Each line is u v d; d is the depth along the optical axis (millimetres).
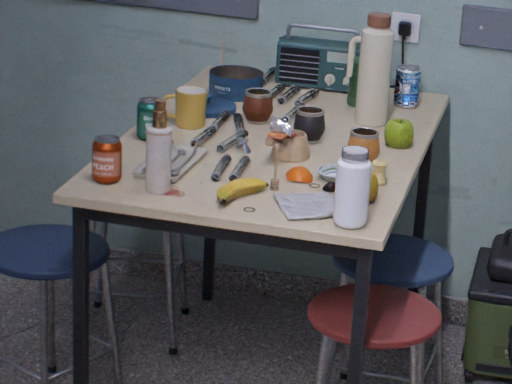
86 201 2760
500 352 3618
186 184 2897
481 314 3589
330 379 3634
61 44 3943
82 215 2816
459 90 3826
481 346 3621
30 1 3913
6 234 3229
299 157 3109
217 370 3617
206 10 3830
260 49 3866
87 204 2762
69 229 3301
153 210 2746
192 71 3914
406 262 3320
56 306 3886
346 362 3618
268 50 3863
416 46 3802
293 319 3971
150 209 2746
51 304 3409
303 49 3672
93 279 4094
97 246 3218
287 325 3929
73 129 4024
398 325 2968
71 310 3871
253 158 3107
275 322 3940
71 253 3164
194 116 3256
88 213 2818
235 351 3735
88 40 3927
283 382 3591
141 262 4118
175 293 4060
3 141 4069
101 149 2814
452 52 3793
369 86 3394
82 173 2898
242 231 2783
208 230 2793
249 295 4102
